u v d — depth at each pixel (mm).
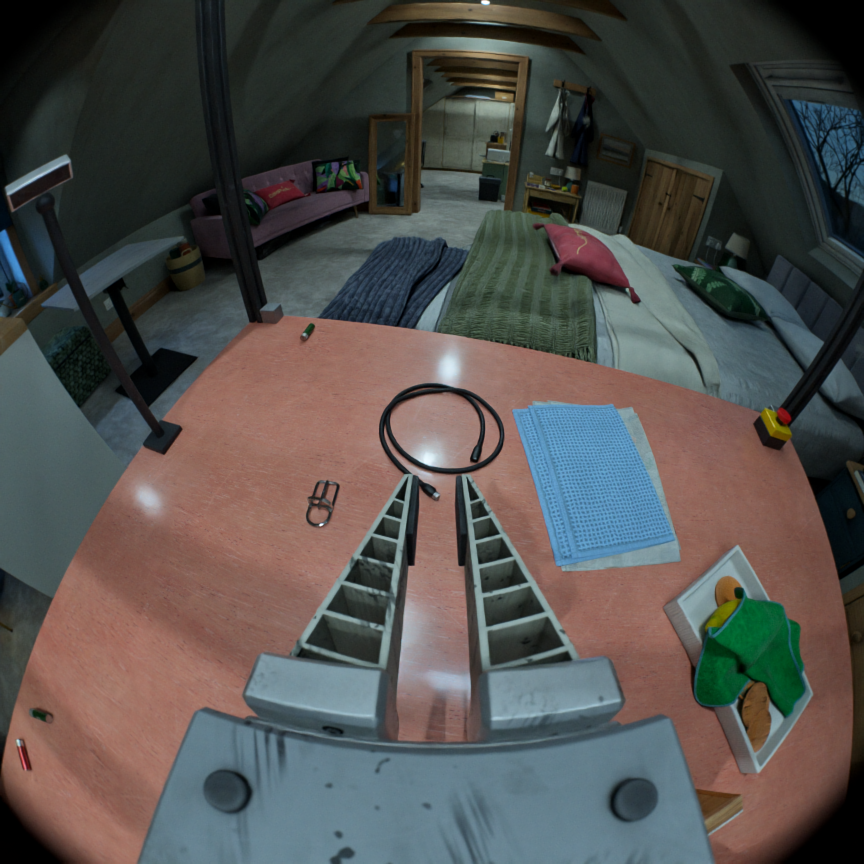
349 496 458
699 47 585
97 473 891
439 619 356
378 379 612
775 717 196
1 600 700
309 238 3197
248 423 539
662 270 1434
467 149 6467
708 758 199
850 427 727
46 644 244
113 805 131
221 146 428
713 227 1754
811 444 775
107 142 883
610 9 781
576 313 883
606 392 610
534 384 615
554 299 986
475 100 5471
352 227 3408
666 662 299
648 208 2708
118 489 437
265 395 583
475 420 553
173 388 1655
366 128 3066
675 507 445
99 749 178
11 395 516
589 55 1636
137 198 1597
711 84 769
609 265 1045
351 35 1537
